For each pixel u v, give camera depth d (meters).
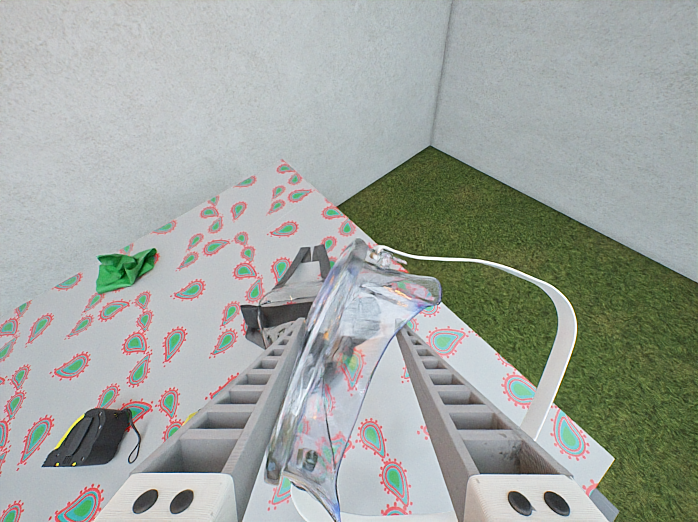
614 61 0.930
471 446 0.069
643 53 0.867
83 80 0.686
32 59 0.617
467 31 1.256
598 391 0.948
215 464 0.071
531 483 0.057
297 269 0.602
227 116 0.953
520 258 1.288
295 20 0.894
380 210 1.602
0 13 0.556
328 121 1.233
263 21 0.842
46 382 0.533
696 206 0.977
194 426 0.075
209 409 0.080
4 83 0.614
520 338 1.084
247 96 0.951
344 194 1.649
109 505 0.053
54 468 0.442
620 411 0.908
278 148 1.161
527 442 0.068
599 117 1.051
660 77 0.868
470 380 0.428
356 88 1.213
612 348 1.017
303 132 1.188
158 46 0.732
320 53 1.014
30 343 0.592
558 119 1.167
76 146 0.757
